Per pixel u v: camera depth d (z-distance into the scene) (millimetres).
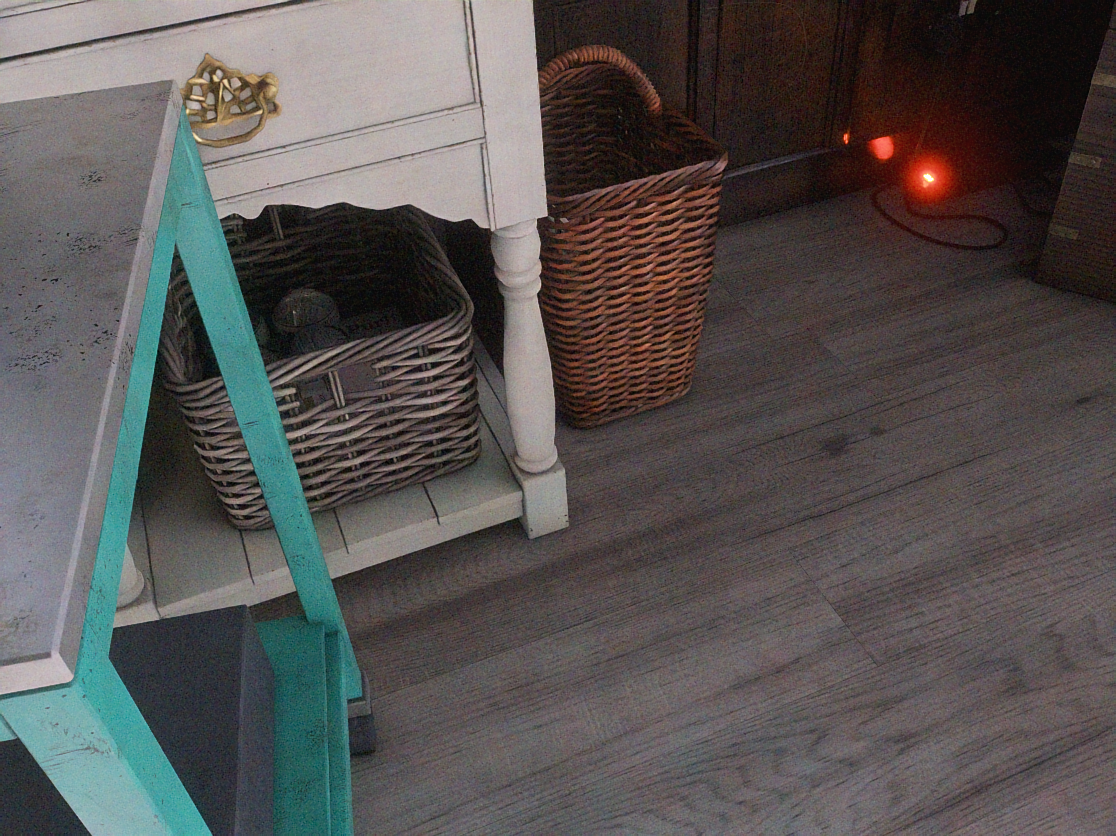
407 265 1441
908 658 1155
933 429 1428
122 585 1118
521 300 1091
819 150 1825
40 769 750
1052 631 1170
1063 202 1567
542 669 1172
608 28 1540
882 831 1008
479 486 1269
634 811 1039
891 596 1220
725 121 1719
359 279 1517
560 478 1268
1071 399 1457
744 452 1415
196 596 1165
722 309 1662
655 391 1471
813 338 1593
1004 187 1896
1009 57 1870
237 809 719
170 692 794
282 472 836
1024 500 1320
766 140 1776
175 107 628
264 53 830
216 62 819
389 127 906
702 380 1534
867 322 1616
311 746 867
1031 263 1710
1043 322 1591
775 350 1577
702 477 1384
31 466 382
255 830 756
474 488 1267
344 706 923
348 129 896
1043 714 1092
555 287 1289
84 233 507
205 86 827
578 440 1452
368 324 1496
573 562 1287
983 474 1359
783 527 1310
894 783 1045
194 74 820
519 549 1308
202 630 837
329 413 1152
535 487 1261
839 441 1421
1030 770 1046
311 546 897
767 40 1655
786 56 1687
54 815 722
